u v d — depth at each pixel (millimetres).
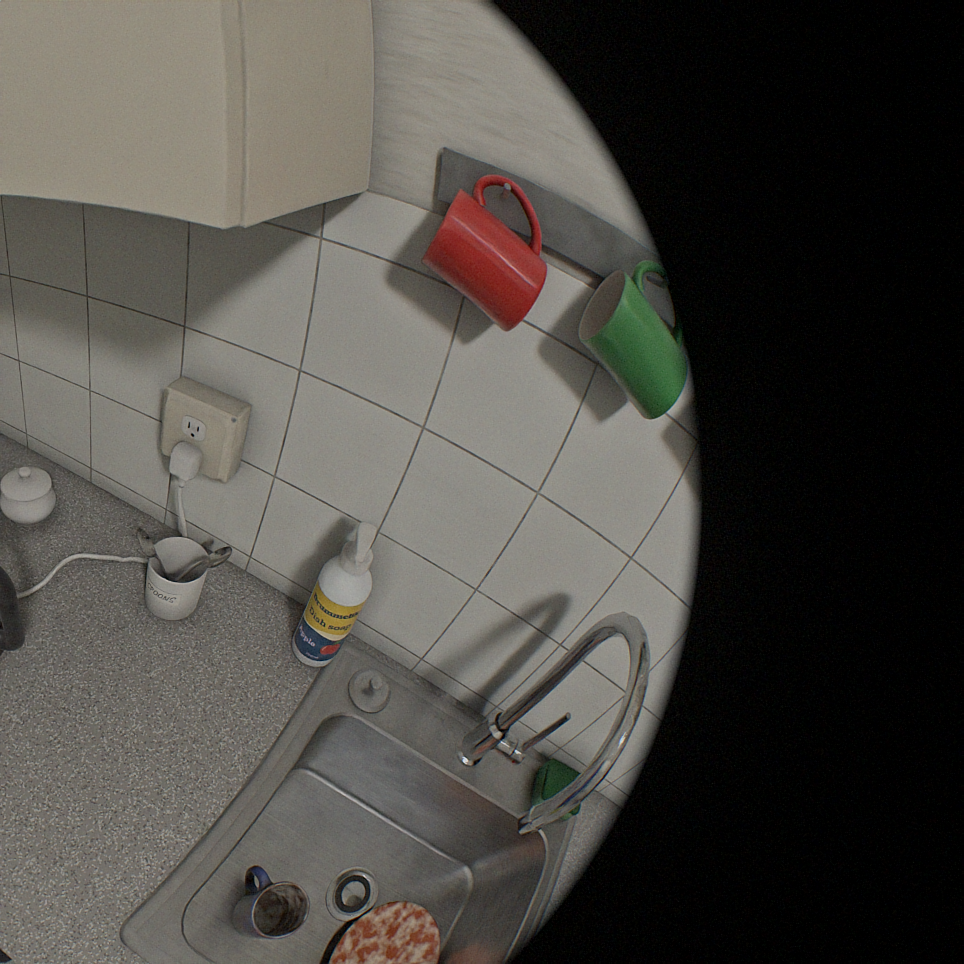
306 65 183
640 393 171
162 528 815
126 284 624
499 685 438
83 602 727
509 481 358
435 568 473
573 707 337
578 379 255
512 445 342
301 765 634
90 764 551
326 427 517
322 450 536
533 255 219
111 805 509
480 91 201
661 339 137
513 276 231
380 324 407
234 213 195
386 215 342
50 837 488
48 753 567
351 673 577
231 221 196
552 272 236
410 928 384
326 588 524
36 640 688
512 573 386
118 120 195
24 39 194
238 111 164
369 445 483
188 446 623
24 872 459
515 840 347
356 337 435
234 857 560
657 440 192
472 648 461
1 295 811
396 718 512
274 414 564
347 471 521
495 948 236
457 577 451
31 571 777
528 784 368
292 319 482
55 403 863
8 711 613
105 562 776
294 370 513
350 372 461
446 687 514
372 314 408
